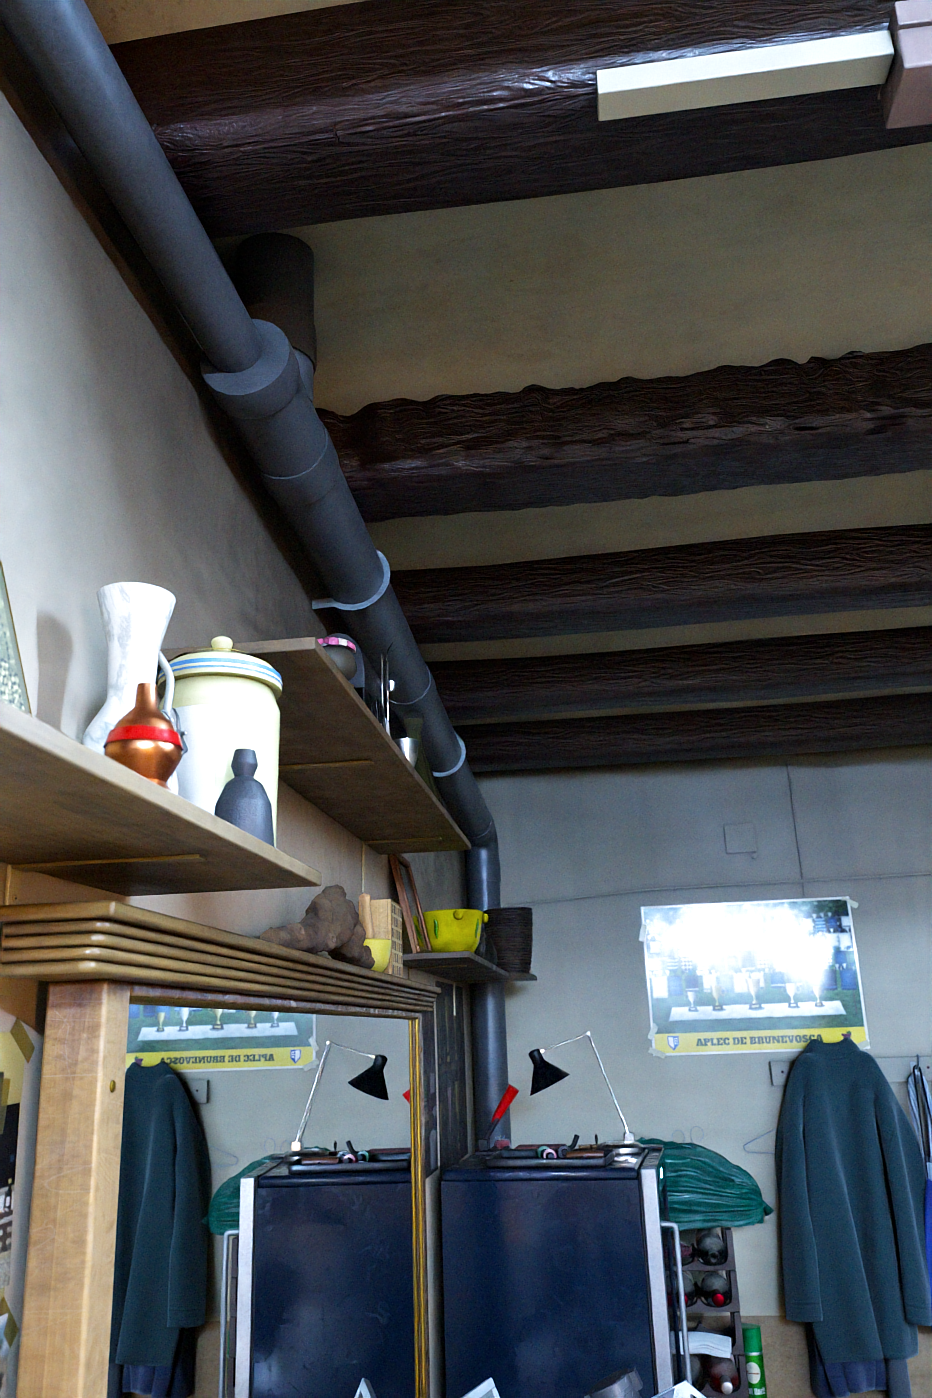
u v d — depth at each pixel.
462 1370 2.474
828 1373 3.058
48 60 0.899
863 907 3.549
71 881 0.952
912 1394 3.135
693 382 1.707
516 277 1.568
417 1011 2.290
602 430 1.708
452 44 1.059
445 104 1.058
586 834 3.739
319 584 1.941
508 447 1.721
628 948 3.608
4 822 0.693
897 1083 3.381
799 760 3.718
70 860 0.841
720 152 1.115
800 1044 3.449
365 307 1.617
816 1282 3.091
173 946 0.919
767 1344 3.219
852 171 1.398
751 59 0.996
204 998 1.034
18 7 0.853
